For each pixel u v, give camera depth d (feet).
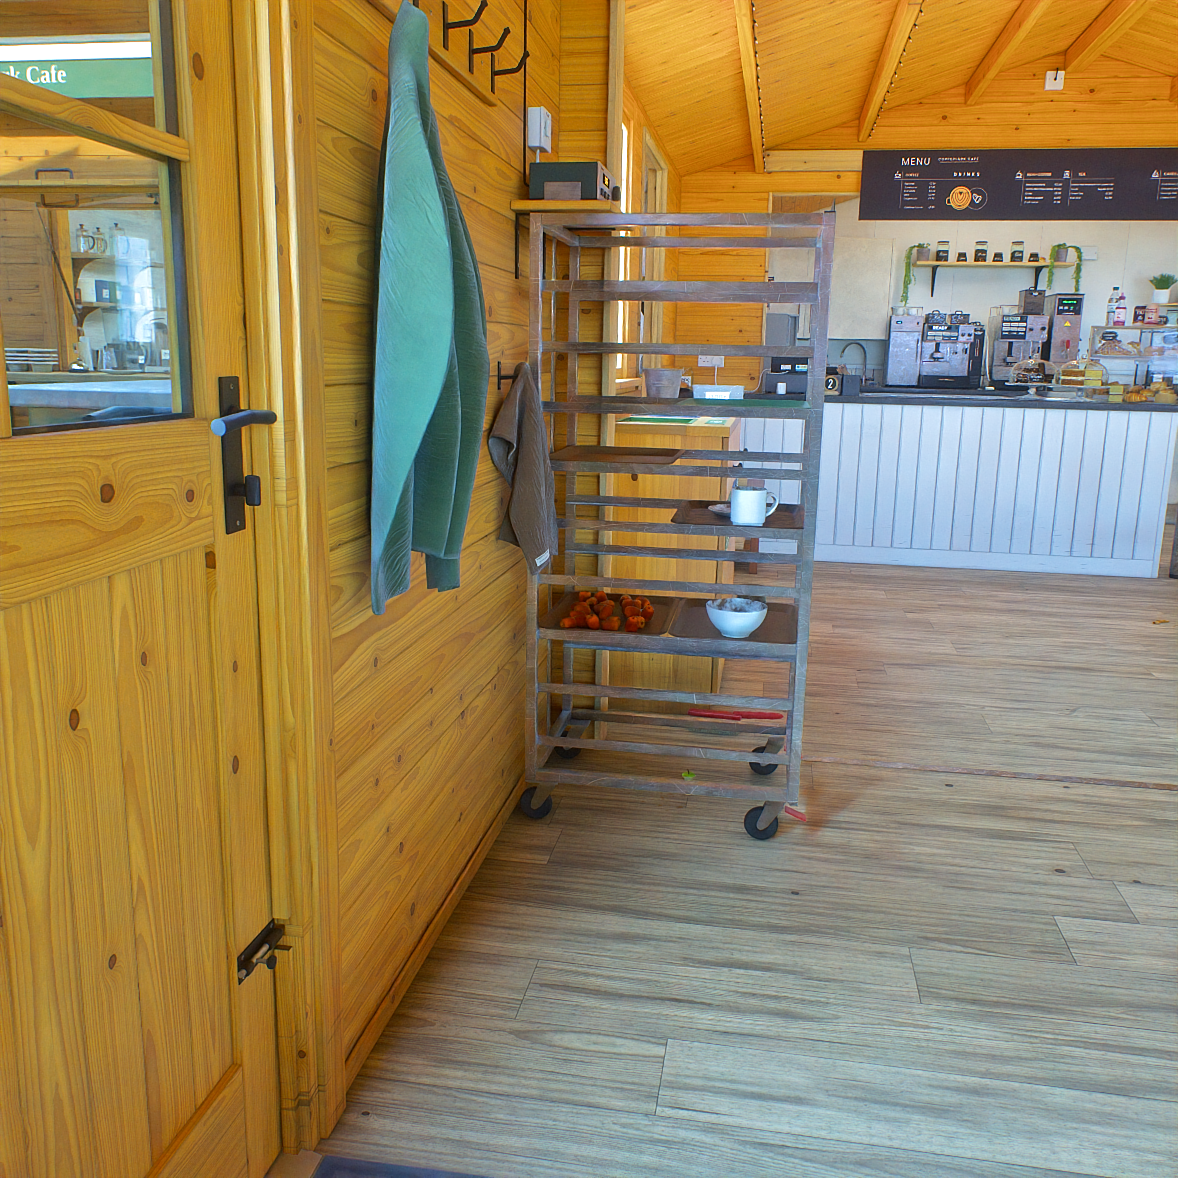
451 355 4.853
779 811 8.041
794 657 9.205
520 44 7.590
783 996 6.155
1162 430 18.076
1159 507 18.327
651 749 8.133
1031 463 18.537
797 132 18.365
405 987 6.093
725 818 8.516
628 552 9.269
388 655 5.601
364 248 4.980
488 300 7.131
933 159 18.467
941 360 25.544
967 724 10.850
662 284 7.435
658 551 9.222
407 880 6.116
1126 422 18.146
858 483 19.101
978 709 11.327
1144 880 7.636
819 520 19.347
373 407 5.099
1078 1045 5.768
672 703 10.957
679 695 8.009
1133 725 10.927
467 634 7.073
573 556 9.374
